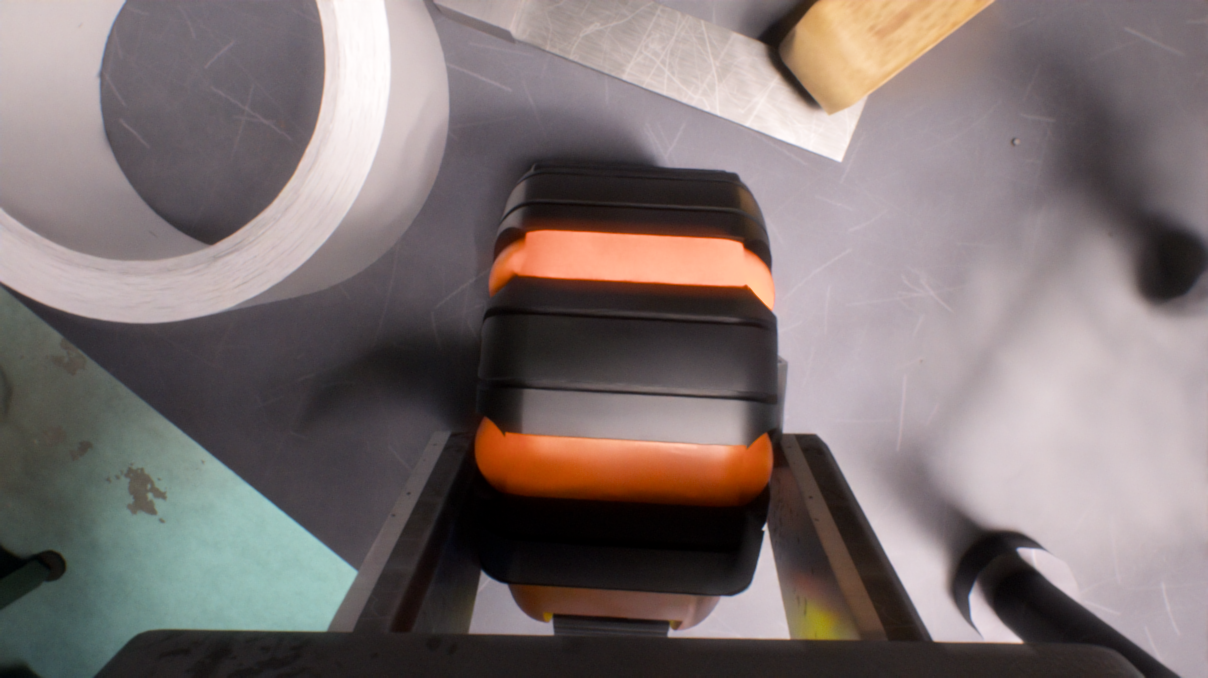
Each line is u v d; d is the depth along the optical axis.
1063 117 0.183
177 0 0.185
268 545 1.111
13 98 0.161
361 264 0.183
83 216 0.163
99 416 1.093
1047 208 0.186
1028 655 0.067
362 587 0.092
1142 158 0.184
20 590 1.041
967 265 0.188
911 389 0.192
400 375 0.195
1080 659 0.066
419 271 0.191
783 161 0.186
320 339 0.194
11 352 1.084
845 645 0.068
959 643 0.068
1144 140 0.183
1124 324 0.189
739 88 0.177
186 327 0.195
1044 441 0.193
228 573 1.118
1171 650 0.199
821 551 0.100
